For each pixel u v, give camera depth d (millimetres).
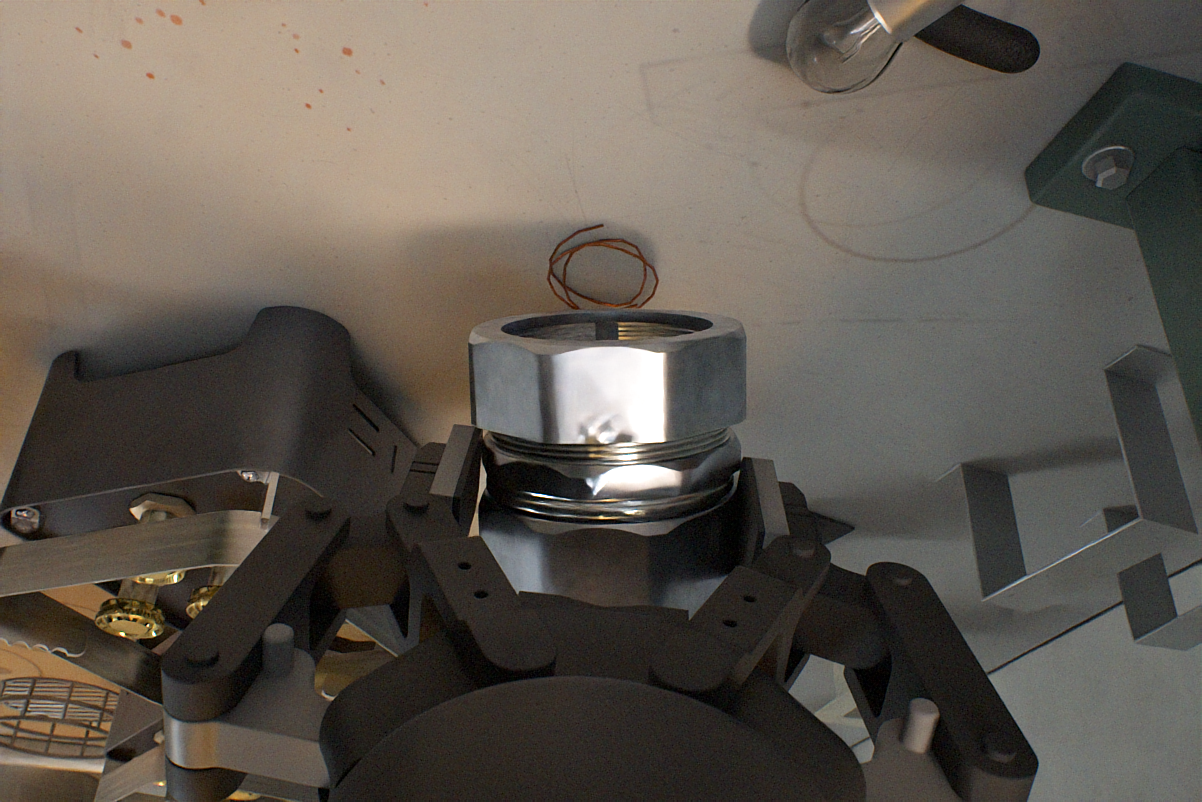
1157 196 280
